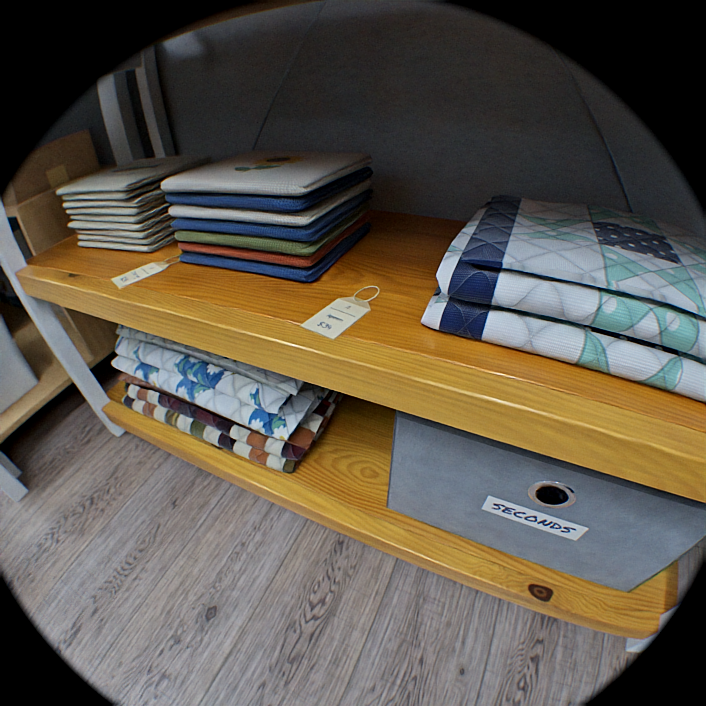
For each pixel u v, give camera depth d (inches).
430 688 17.49
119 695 16.57
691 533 12.19
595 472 12.55
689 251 11.37
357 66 19.38
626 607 16.33
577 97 15.75
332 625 20.21
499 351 11.66
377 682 17.87
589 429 9.21
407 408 11.87
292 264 15.14
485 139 19.39
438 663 18.43
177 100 25.37
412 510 20.45
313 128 23.13
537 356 11.41
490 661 18.27
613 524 13.90
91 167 28.04
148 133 28.58
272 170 14.60
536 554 18.01
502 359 11.35
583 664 17.39
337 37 18.54
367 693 17.47
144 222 18.39
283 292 15.11
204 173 15.29
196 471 28.65
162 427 27.15
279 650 19.20
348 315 13.50
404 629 19.90
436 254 17.59
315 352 12.05
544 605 17.38
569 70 14.32
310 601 21.27
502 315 11.46
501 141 19.09
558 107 16.58
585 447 9.66
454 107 18.92
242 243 15.38
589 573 17.15
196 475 28.36
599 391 10.12
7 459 26.81
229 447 24.41
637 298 9.75
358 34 18.02
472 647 18.92
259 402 19.48
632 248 11.13
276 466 23.27
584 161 17.78
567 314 10.28
